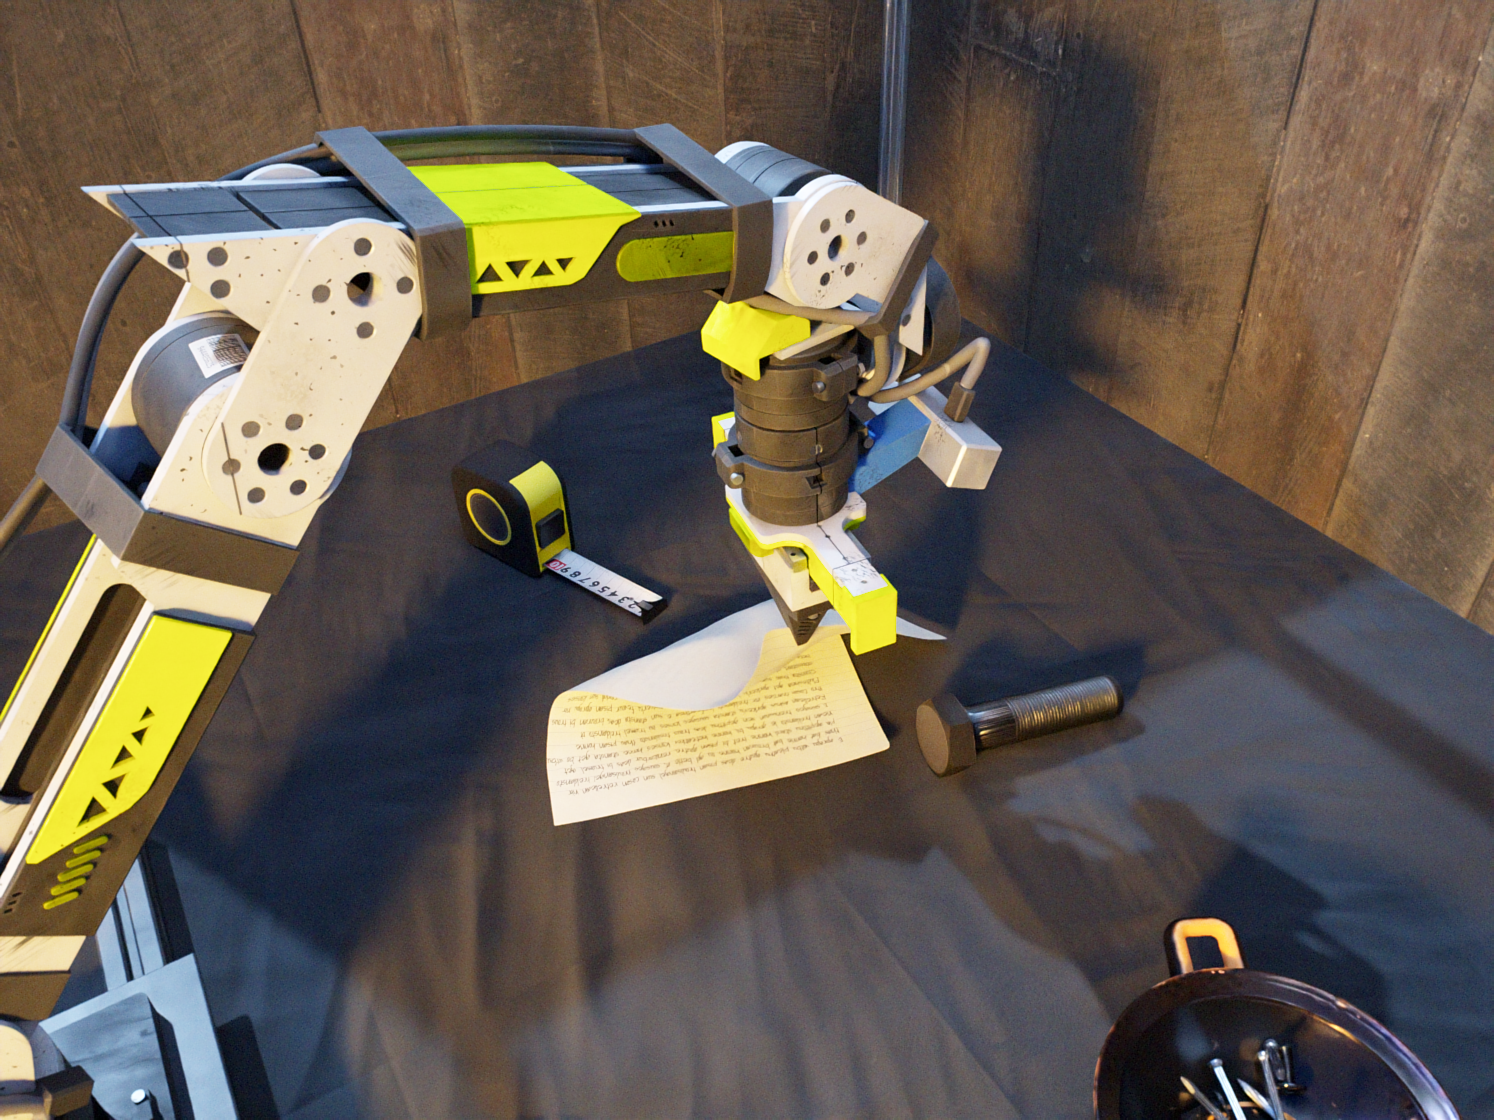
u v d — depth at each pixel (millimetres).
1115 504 971
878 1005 628
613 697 787
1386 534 884
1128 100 952
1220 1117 531
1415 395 826
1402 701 790
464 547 948
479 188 433
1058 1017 620
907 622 853
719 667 746
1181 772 747
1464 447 808
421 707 809
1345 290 844
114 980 617
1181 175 933
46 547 963
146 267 919
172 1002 599
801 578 606
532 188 443
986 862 697
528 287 421
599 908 679
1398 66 757
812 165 512
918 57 1154
